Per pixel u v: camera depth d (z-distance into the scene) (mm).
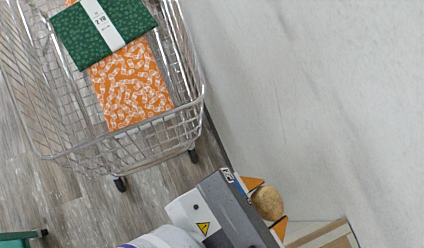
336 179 550
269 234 336
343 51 403
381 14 316
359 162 461
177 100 1486
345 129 466
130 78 1078
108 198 1507
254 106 839
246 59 763
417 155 339
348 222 561
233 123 1133
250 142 1011
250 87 813
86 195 1504
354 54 384
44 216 1470
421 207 360
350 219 550
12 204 1474
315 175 630
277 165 838
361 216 509
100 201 1502
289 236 662
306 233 614
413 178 358
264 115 791
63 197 1496
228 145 1368
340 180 537
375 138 404
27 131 693
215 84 1173
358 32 362
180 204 396
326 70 458
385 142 387
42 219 1466
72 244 1448
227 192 331
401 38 303
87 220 1478
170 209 411
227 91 1046
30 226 1455
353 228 550
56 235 1453
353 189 505
